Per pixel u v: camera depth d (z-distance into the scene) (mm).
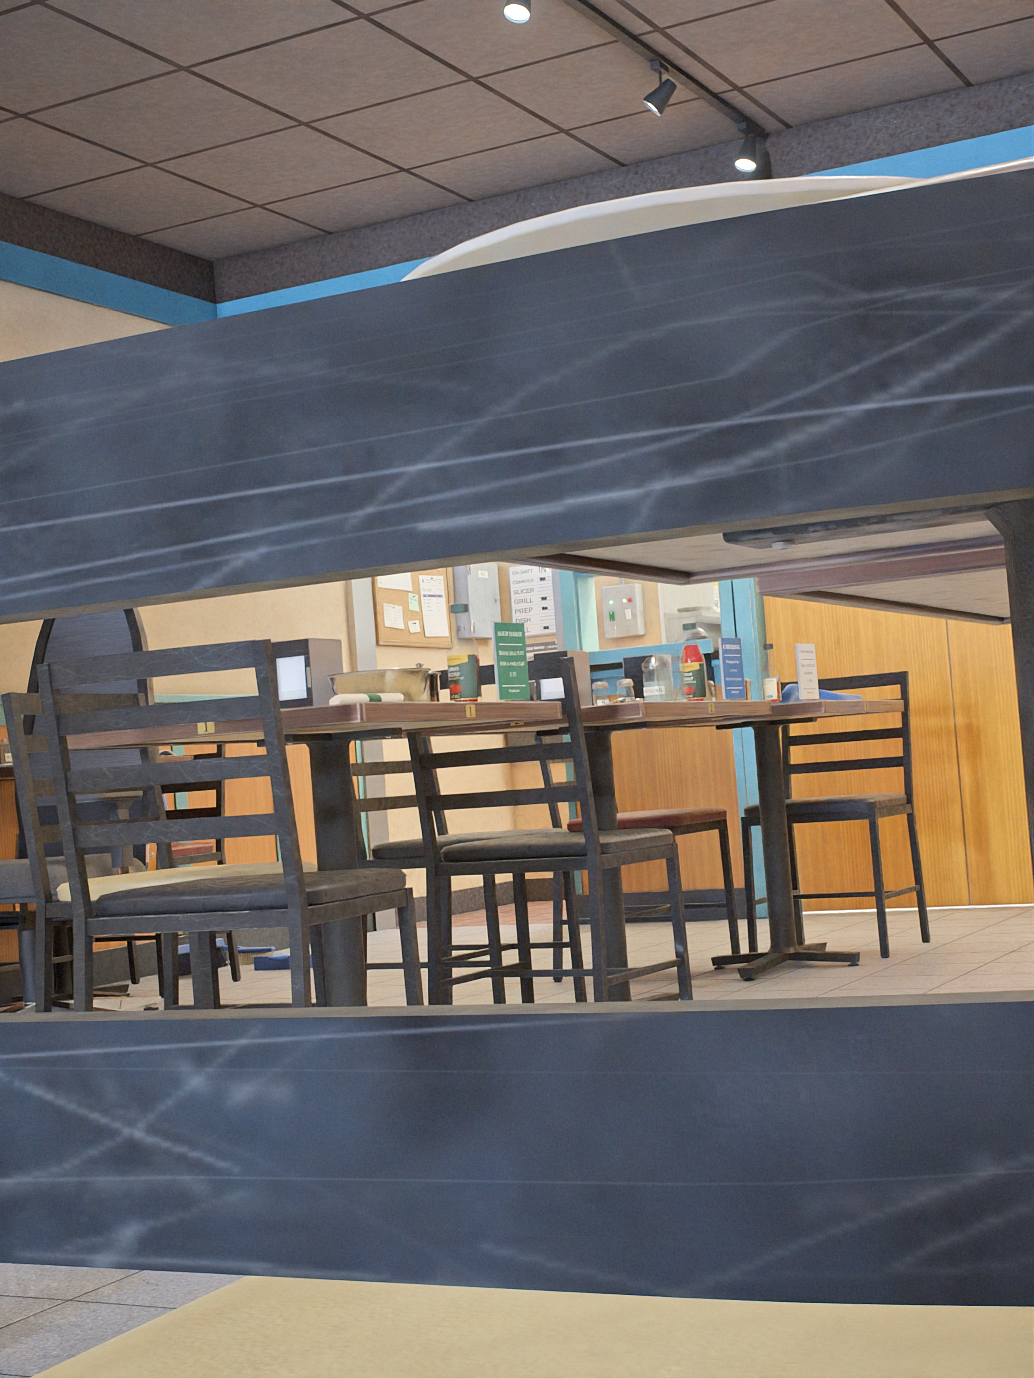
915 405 213
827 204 216
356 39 5491
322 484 241
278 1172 258
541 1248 241
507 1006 252
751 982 5347
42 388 260
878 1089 225
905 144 6366
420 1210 249
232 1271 261
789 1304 488
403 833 8570
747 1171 230
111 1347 518
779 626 7480
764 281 218
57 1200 274
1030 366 209
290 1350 486
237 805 7495
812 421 216
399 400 237
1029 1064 219
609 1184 237
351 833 3635
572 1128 240
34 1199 275
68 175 6483
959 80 6205
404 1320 503
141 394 253
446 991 5142
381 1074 251
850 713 5908
